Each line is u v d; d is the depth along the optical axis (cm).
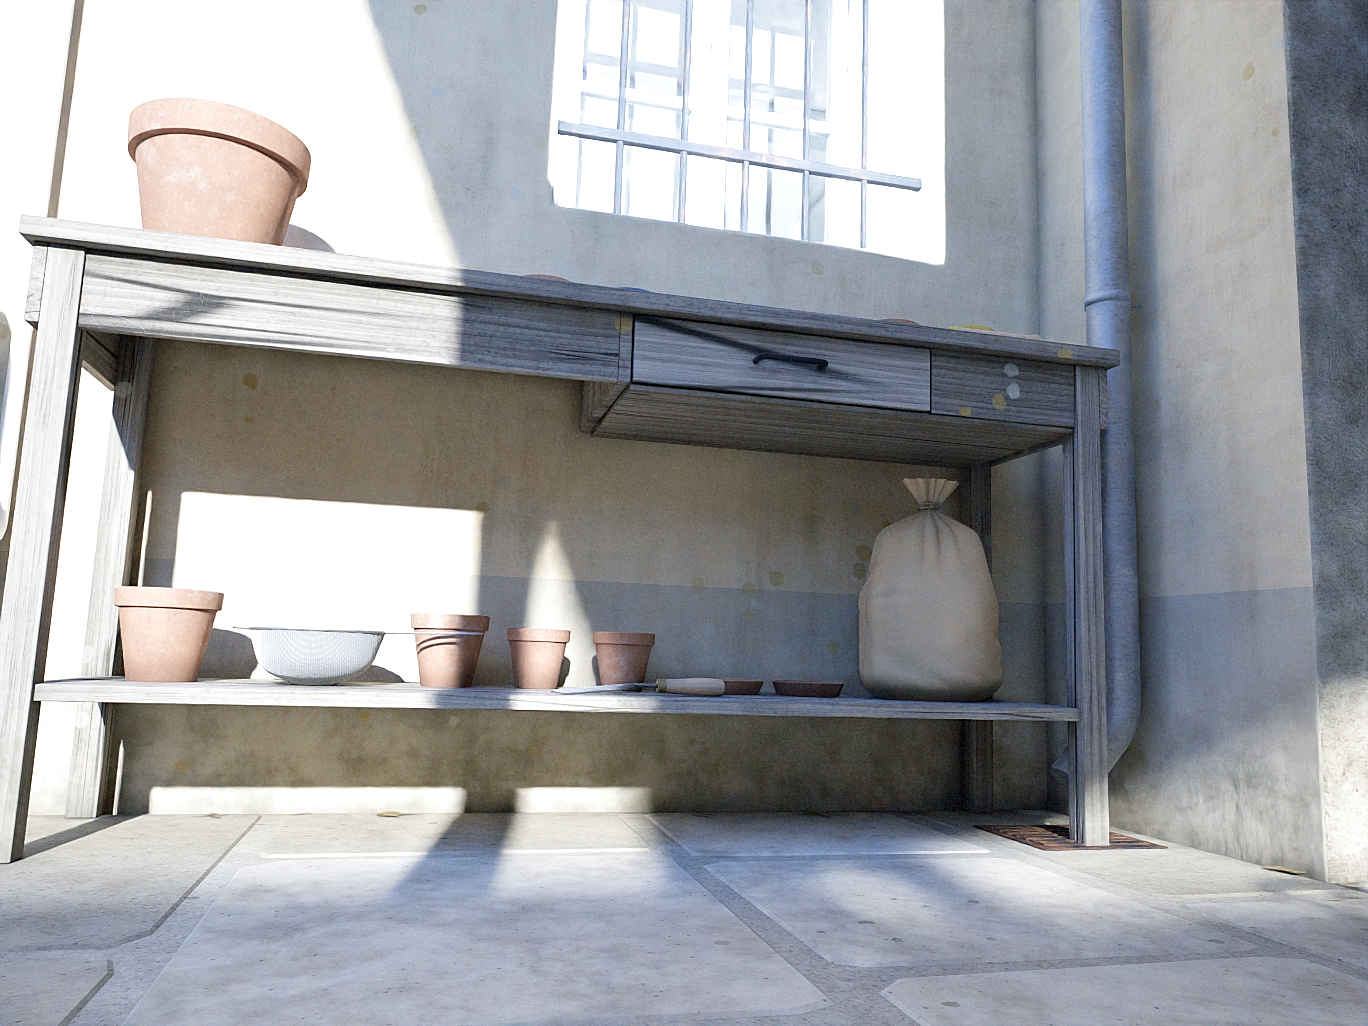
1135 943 108.2
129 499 167.7
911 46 239.3
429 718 181.0
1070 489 175.5
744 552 199.8
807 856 151.3
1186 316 179.9
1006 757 208.5
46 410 134.6
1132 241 195.5
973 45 228.8
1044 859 155.2
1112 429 183.3
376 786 177.3
